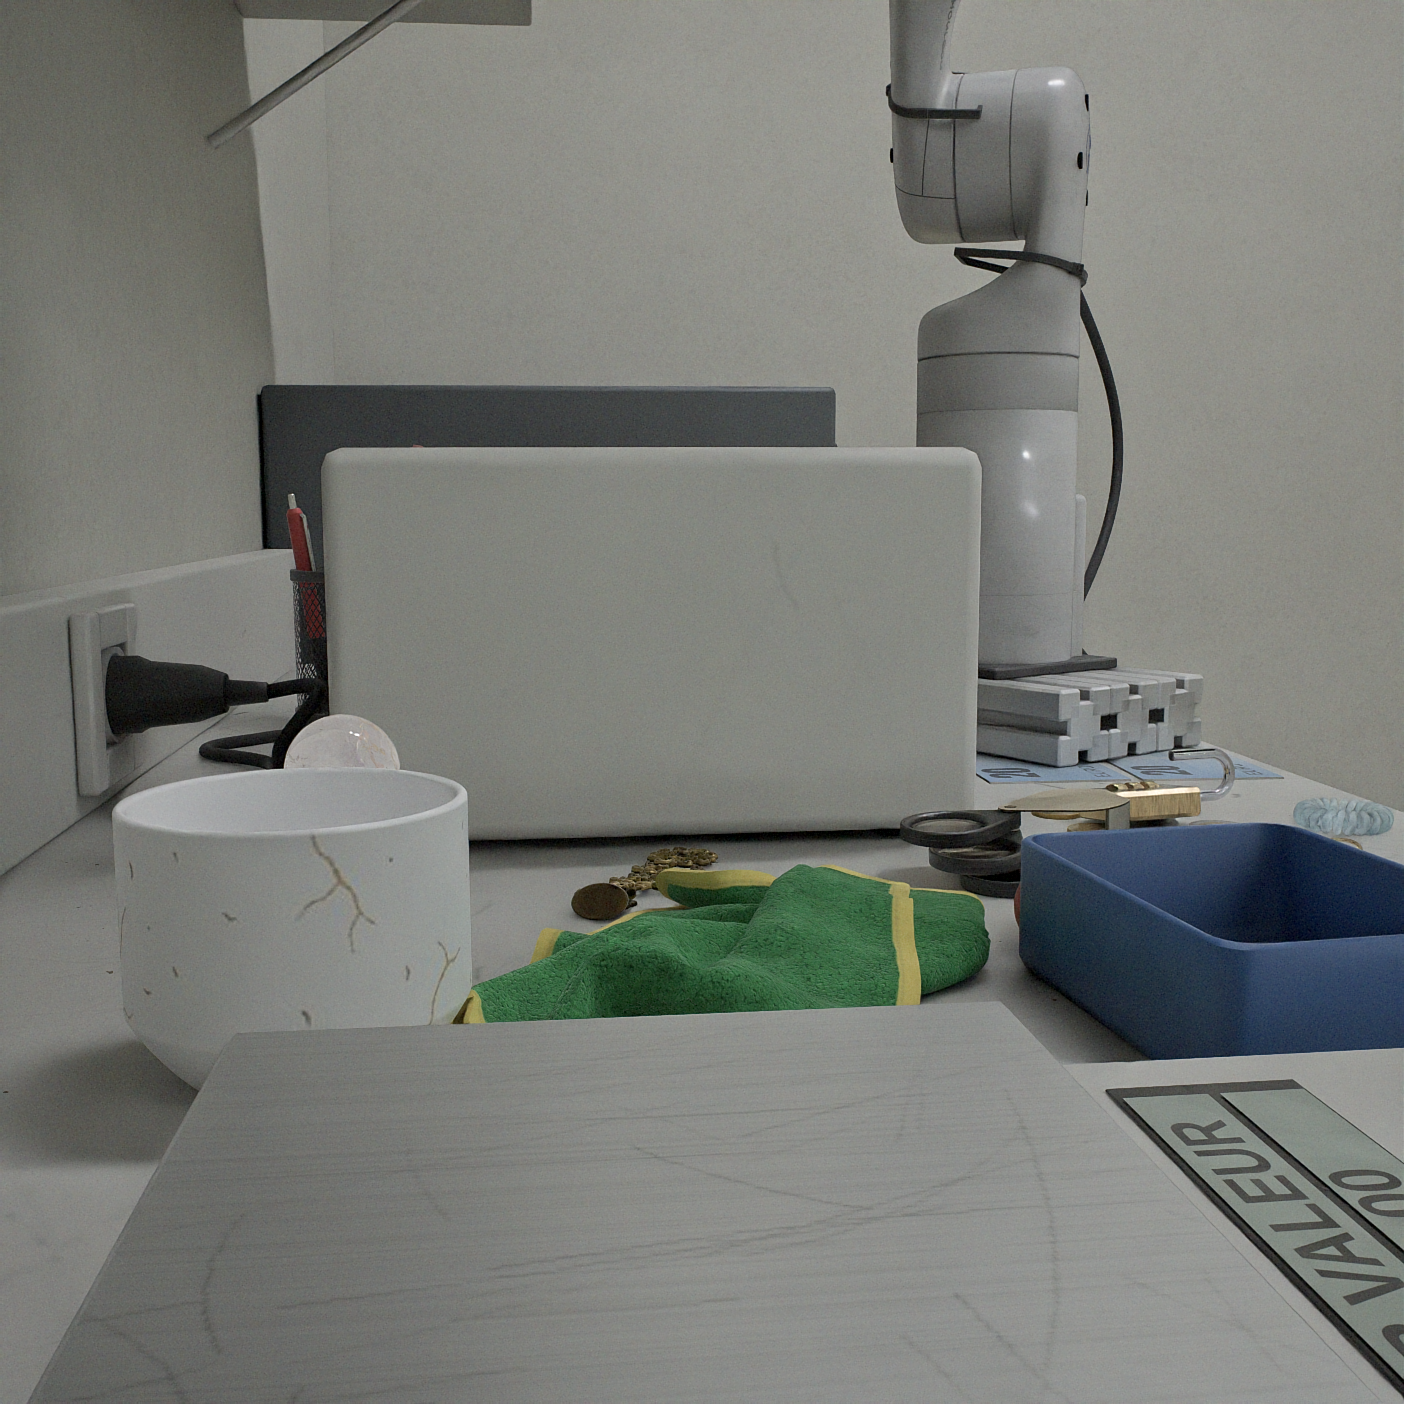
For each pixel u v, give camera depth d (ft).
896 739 1.989
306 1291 0.509
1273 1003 1.106
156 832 1.092
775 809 1.983
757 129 6.022
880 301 6.166
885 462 1.942
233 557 3.611
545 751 1.939
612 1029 0.763
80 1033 1.304
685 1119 0.651
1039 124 2.628
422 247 5.937
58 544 2.408
